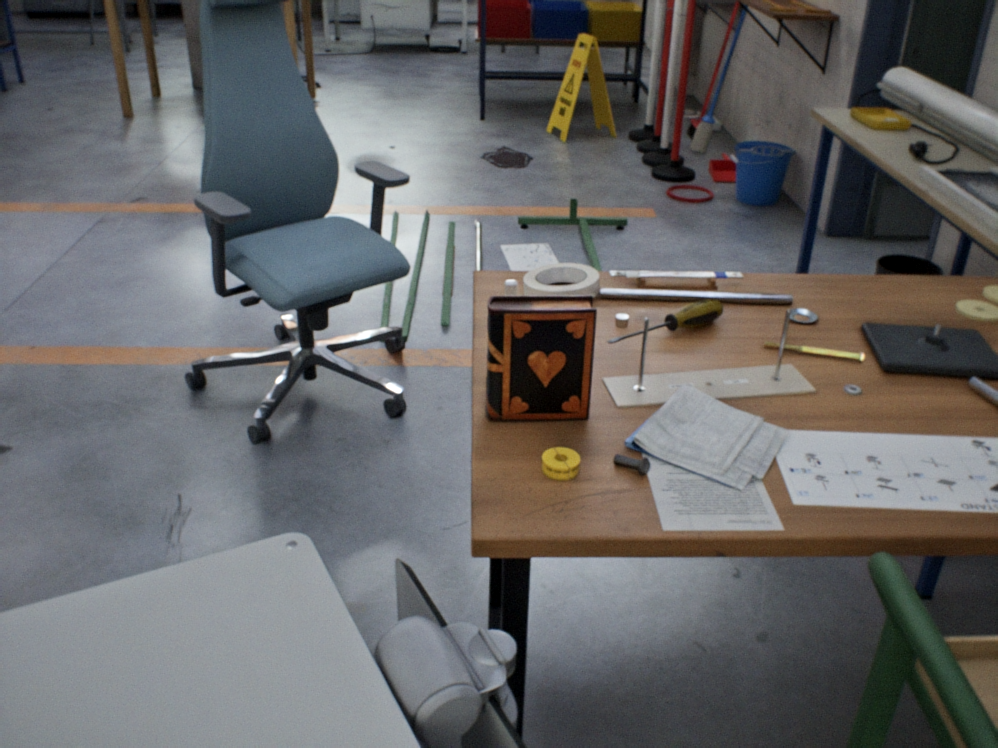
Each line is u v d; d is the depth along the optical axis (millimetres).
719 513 968
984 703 800
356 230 2666
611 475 1027
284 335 3154
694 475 1028
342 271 2483
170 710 710
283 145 2634
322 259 2487
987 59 2866
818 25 4309
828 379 1232
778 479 1026
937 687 661
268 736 691
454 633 801
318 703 720
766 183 4493
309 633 786
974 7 3691
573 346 1074
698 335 1340
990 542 947
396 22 7979
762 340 1330
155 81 6372
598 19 6394
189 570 852
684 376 1222
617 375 1229
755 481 1020
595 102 5728
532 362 1079
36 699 714
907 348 1278
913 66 3794
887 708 882
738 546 940
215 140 2512
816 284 1516
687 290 1482
